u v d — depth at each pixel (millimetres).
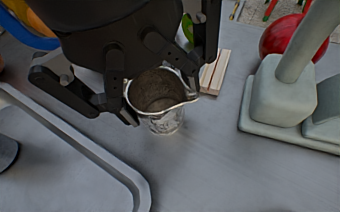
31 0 66
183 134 212
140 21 101
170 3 100
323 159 180
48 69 106
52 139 229
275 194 169
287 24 196
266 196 169
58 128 209
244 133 204
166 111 158
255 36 286
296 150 187
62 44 96
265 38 214
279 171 179
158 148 207
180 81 176
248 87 218
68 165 208
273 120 173
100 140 221
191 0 110
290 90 152
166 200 177
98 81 275
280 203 165
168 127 194
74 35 93
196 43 152
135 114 187
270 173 179
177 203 175
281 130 184
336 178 170
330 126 169
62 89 114
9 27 213
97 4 65
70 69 115
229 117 216
